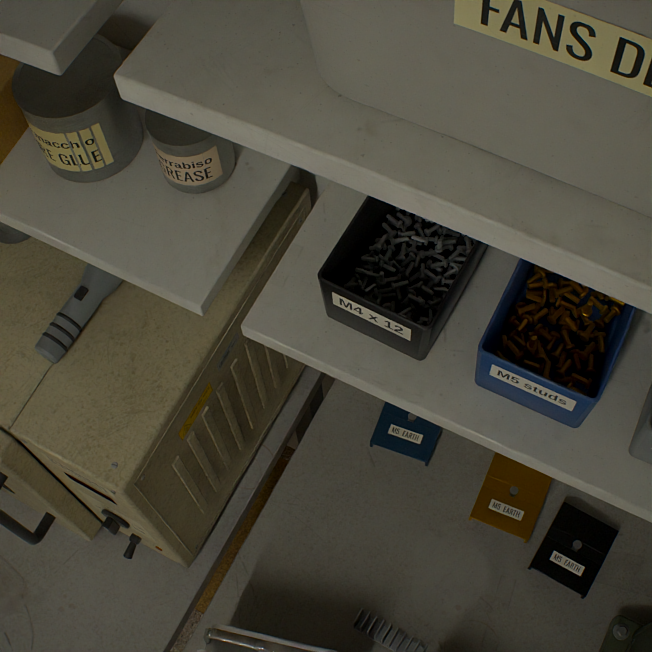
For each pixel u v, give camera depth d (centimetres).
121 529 114.7
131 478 85.2
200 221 84.6
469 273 77.8
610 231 40.4
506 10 32.9
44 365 90.4
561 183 41.6
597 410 74.6
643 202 39.3
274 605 114.2
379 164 42.6
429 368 77.1
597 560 112.3
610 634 107.2
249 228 84.1
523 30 33.4
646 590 111.9
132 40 93.2
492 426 74.5
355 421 124.3
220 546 117.9
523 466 118.3
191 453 97.9
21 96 79.8
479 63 36.6
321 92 44.6
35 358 90.8
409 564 115.5
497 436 74.2
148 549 118.2
